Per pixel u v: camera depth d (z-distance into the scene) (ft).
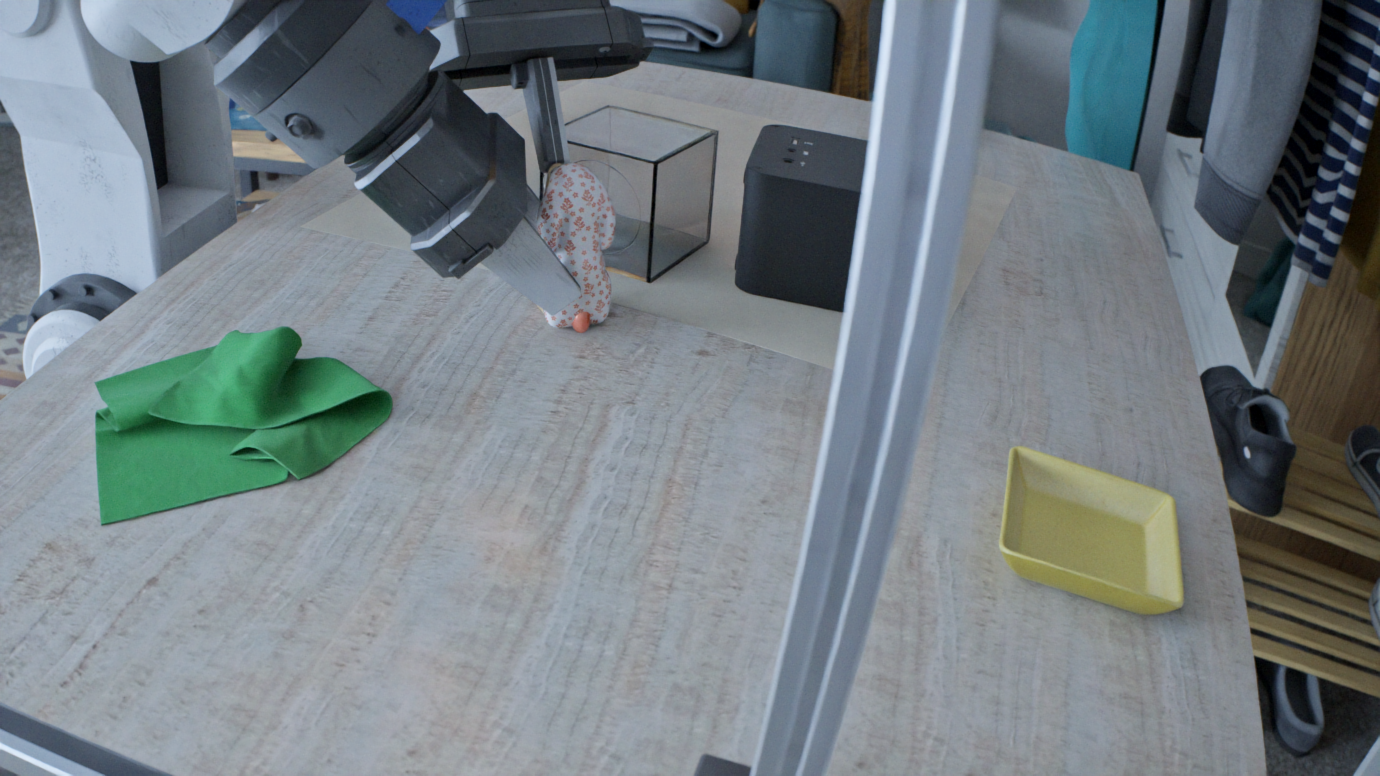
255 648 1.381
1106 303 2.136
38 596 1.453
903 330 0.705
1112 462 1.688
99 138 2.157
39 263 7.850
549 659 1.365
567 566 1.489
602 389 1.807
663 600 1.440
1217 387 4.067
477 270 2.130
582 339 1.927
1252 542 4.600
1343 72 2.506
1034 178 2.694
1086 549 1.494
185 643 1.387
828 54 6.420
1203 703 1.291
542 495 1.600
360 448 1.689
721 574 1.477
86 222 2.343
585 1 1.802
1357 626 4.164
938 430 1.738
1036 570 1.418
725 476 1.635
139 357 1.913
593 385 1.816
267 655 1.372
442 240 1.657
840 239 1.926
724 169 2.567
